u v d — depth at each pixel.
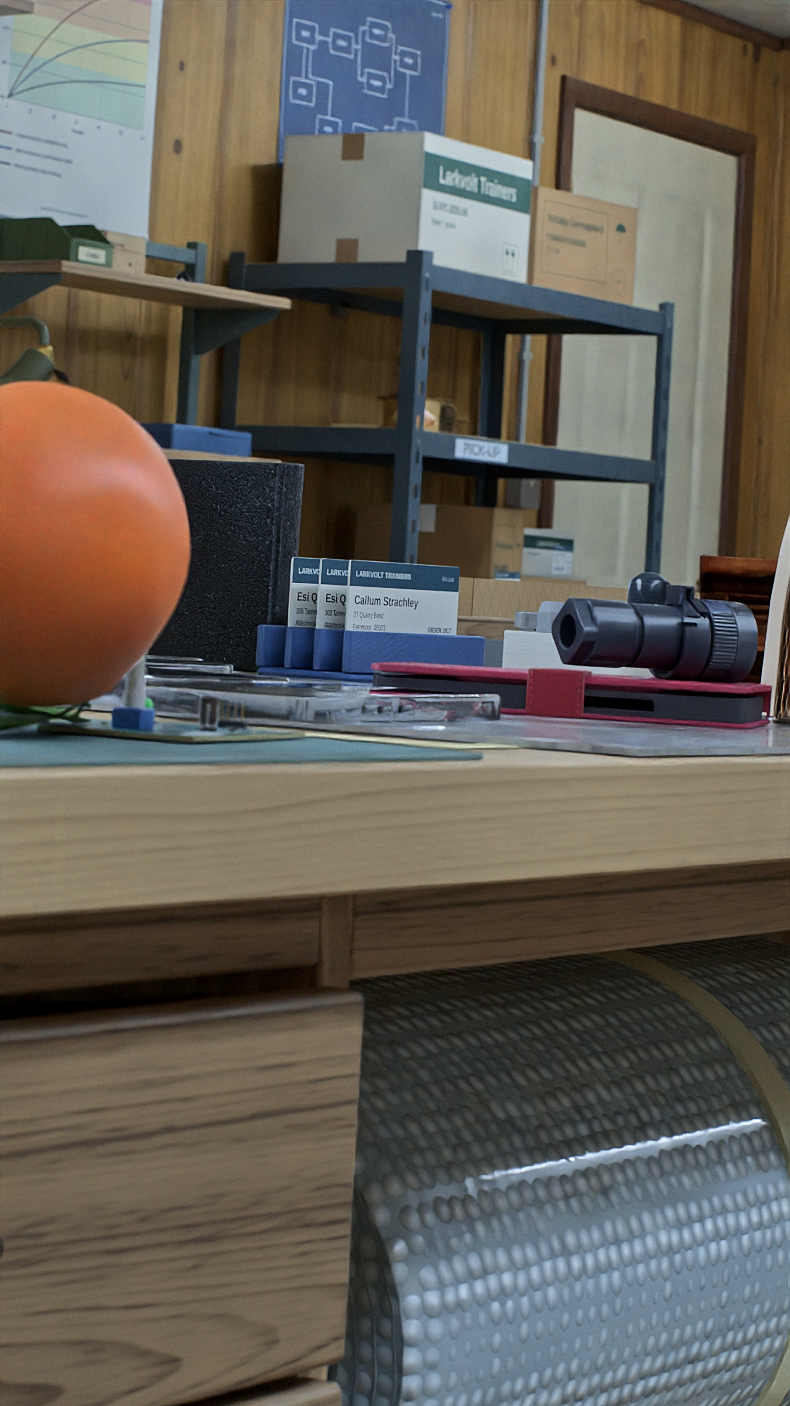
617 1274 1.399
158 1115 0.999
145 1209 0.997
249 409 6.241
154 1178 1.000
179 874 0.950
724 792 1.213
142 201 5.933
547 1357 1.353
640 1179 1.435
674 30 7.457
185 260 5.945
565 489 7.192
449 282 5.973
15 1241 0.948
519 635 1.899
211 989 1.122
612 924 1.253
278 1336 1.058
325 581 1.963
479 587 2.349
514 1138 1.376
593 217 6.496
